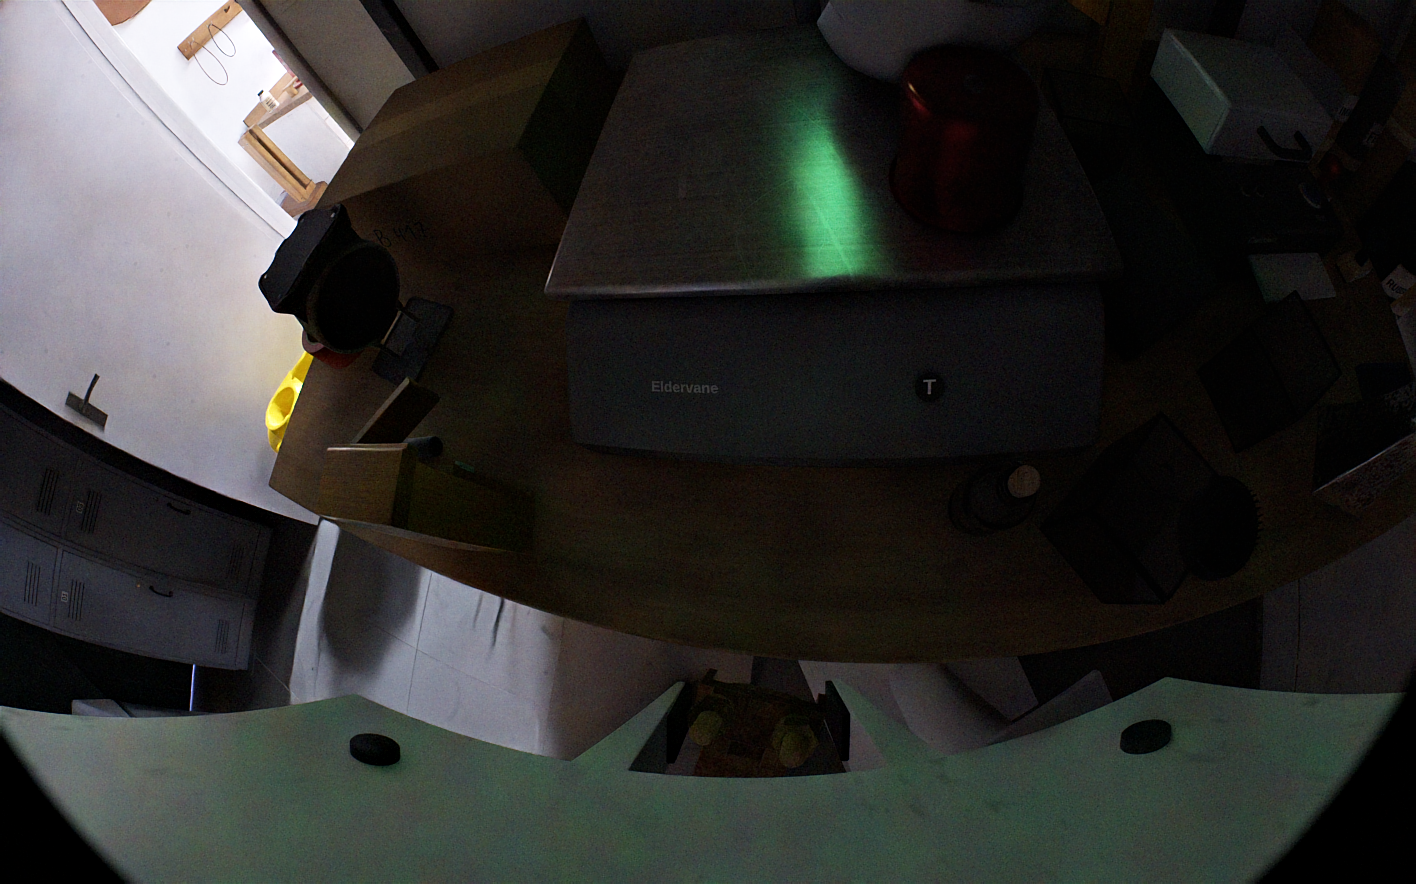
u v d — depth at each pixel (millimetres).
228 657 1003
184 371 972
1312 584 326
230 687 1012
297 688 1008
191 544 1039
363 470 234
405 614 1134
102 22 584
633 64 467
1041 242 238
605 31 642
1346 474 114
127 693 636
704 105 391
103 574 633
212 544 1130
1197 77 241
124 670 689
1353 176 295
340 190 475
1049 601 210
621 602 291
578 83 500
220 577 1116
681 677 908
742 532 299
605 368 321
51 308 536
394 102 574
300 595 1234
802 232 291
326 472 241
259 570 1308
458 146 423
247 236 1216
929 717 436
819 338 279
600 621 286
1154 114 319
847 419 272
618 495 337
